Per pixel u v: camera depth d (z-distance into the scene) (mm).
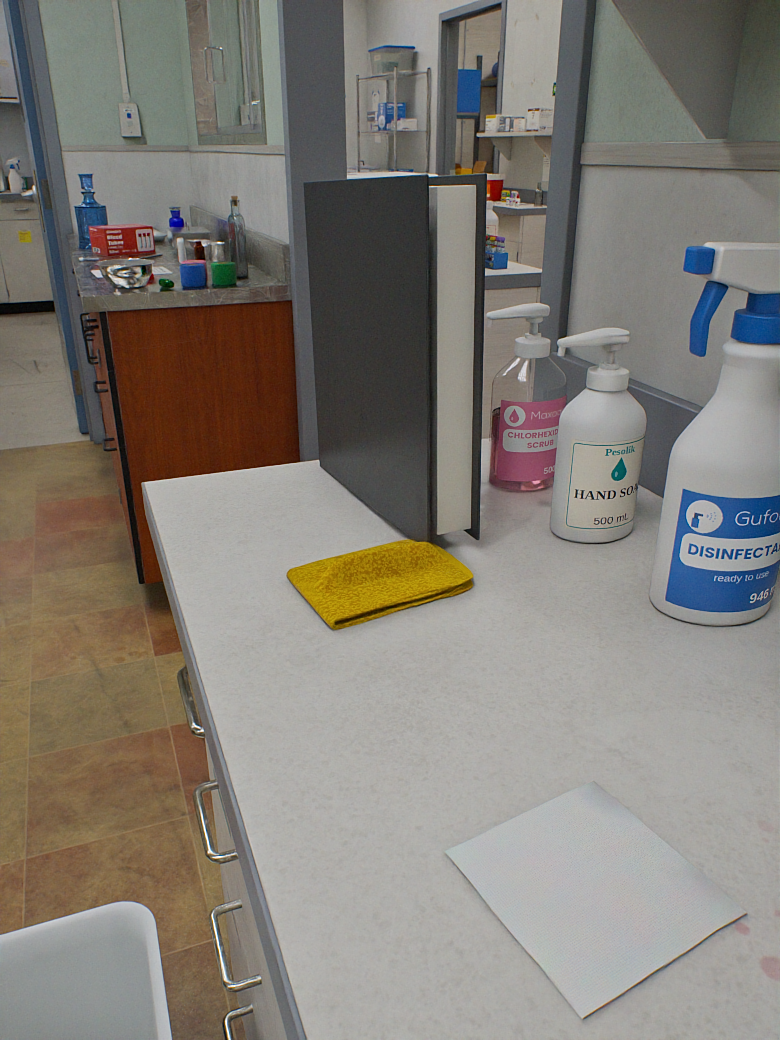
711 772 475
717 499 575
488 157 8050
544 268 1001
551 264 986
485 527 779
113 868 1545
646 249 840
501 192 5294
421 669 568
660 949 367
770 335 545
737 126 706
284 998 359
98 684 2072
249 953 893
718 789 462
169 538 758
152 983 925
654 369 856
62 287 3580
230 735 504
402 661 577
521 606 646
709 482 573
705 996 350
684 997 349
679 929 377
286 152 1998
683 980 356
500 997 349
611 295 905
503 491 861
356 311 751
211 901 1477
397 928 380
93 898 1484
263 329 2174
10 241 6365
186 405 2180
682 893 394
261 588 672
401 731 508
